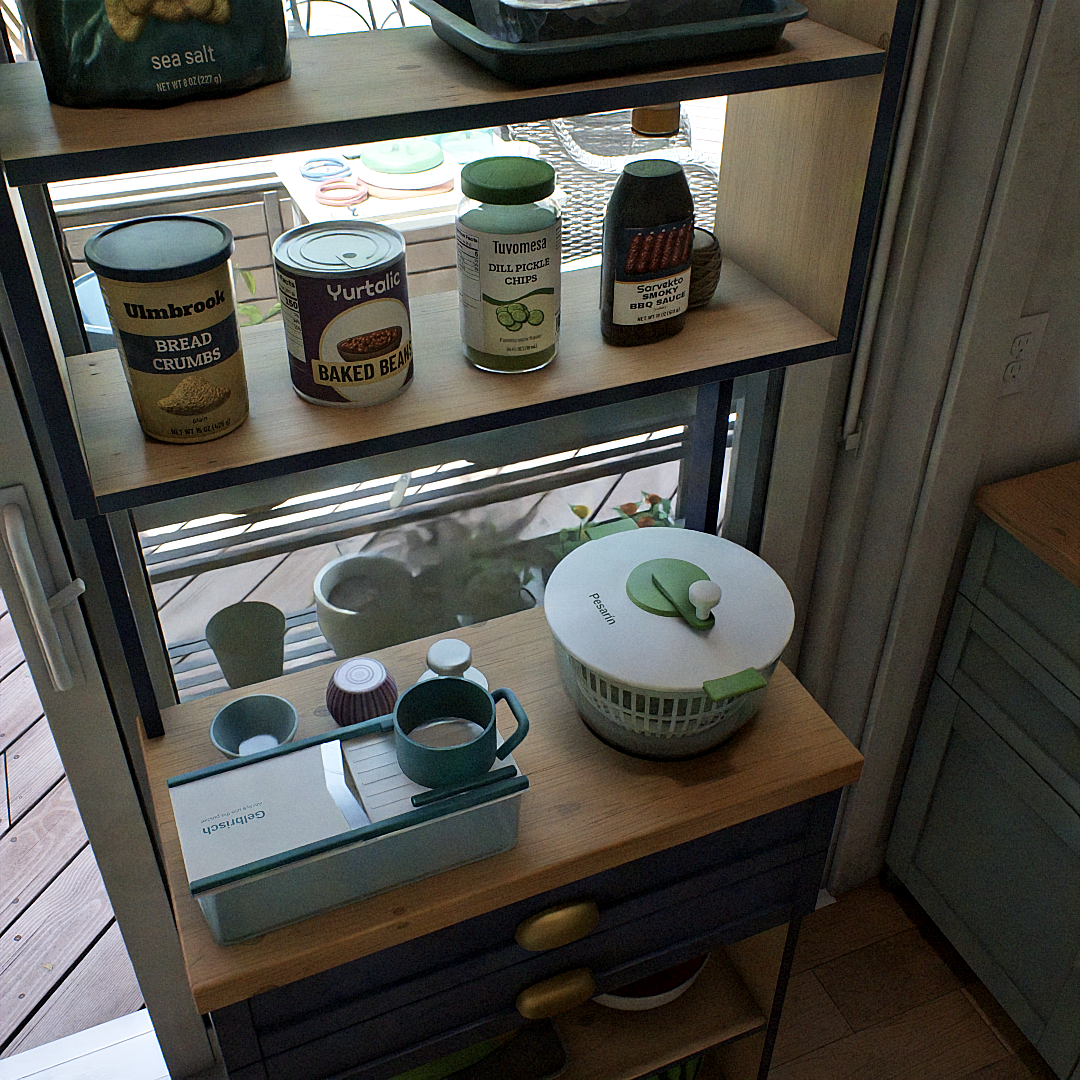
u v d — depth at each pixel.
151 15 0.772
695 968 1.580
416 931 1.088
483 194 0.916
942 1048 1.926
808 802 1.256
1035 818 1.713
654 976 1.611
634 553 1.252
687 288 1.038
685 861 1.241
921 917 2.123
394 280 0.919
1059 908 1.711
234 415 0.921
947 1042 1.935
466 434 0.957
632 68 0.865
